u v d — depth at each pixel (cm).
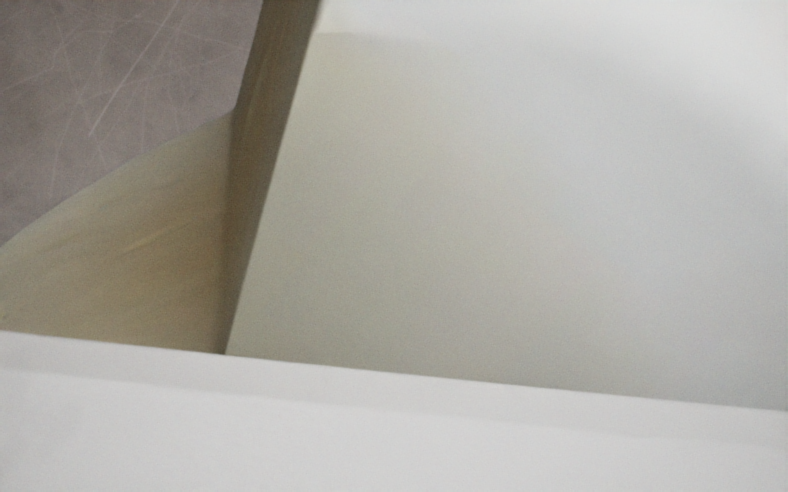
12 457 5.3
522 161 8.1
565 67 7.9
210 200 10.8
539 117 8.0
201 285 9.7
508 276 8.3
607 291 8.4
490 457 5.7
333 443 5.7
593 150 8.1
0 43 30.3
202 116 30.4
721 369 8.7
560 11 7.8
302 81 7.8
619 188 8.2
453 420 5.9
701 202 8.2
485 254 8.3
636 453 5.8
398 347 8.5
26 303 10.6
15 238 11.8
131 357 6.2
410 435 5.8
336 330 8.4
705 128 8.1
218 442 5.6
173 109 30.4
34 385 5.8
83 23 30.2
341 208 8.1
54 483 5.2
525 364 8.6
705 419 6.2
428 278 8.3
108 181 12.0
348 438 5.7
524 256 8.3
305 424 5.8
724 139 8.1
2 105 30.5
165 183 11.5
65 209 11.9
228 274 9.2
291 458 5.5
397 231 8.2
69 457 5.4
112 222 11.2
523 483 5.5
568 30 7.8
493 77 7.9
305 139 7.9
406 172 8.0
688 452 5.8
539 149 8.0
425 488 5.4
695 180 8.2
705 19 8.0
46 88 30.4
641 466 5.7
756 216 8.3
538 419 6.0
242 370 6.2
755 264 8.4
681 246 8.3
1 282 11.1
